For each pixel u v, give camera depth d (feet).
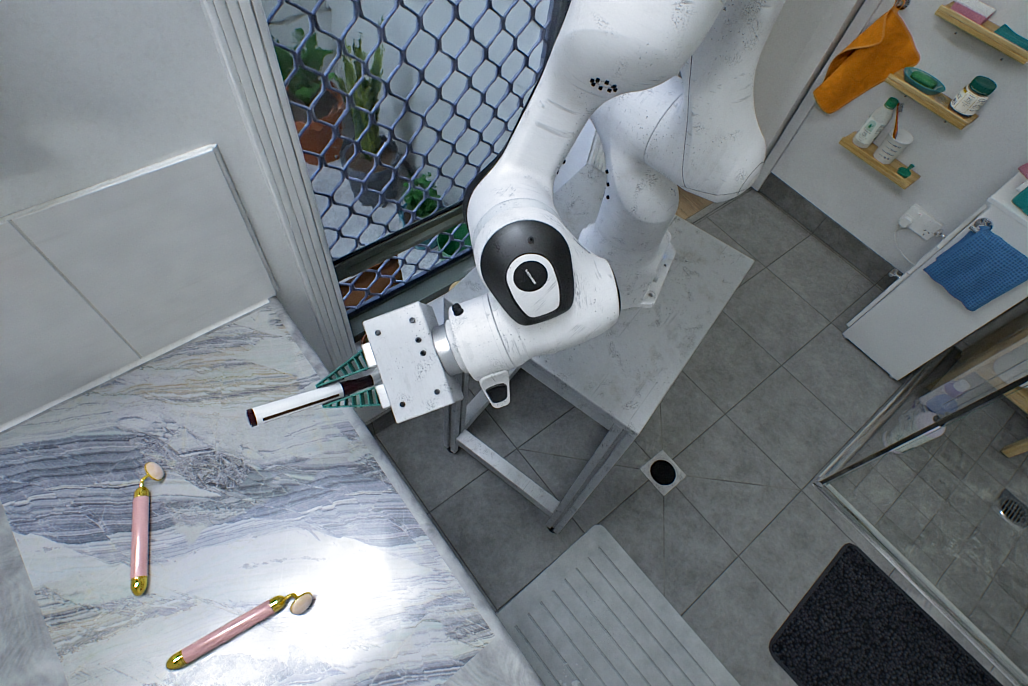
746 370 6.083
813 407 5.934
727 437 5.634
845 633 4.777
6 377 2.299
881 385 6.182
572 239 1.789
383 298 4.661
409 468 5.104
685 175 2.305
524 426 5.447
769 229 7.276
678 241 3.570
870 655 4.702
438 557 2.385
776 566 5.016
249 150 2.288
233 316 2.879
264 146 2.253
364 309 4.600
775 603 4.849
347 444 2.597
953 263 4.957
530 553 4.836
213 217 2.375
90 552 2.247
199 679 2.071
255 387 2.692
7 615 2.111
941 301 5.391
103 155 1.943
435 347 1.956
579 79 1.614
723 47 1.953
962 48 5.213
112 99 1.835
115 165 1.993
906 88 5.451
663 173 2.414
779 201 7.485
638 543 4.984
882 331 6.035
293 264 2.933
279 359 2.783
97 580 2.199
